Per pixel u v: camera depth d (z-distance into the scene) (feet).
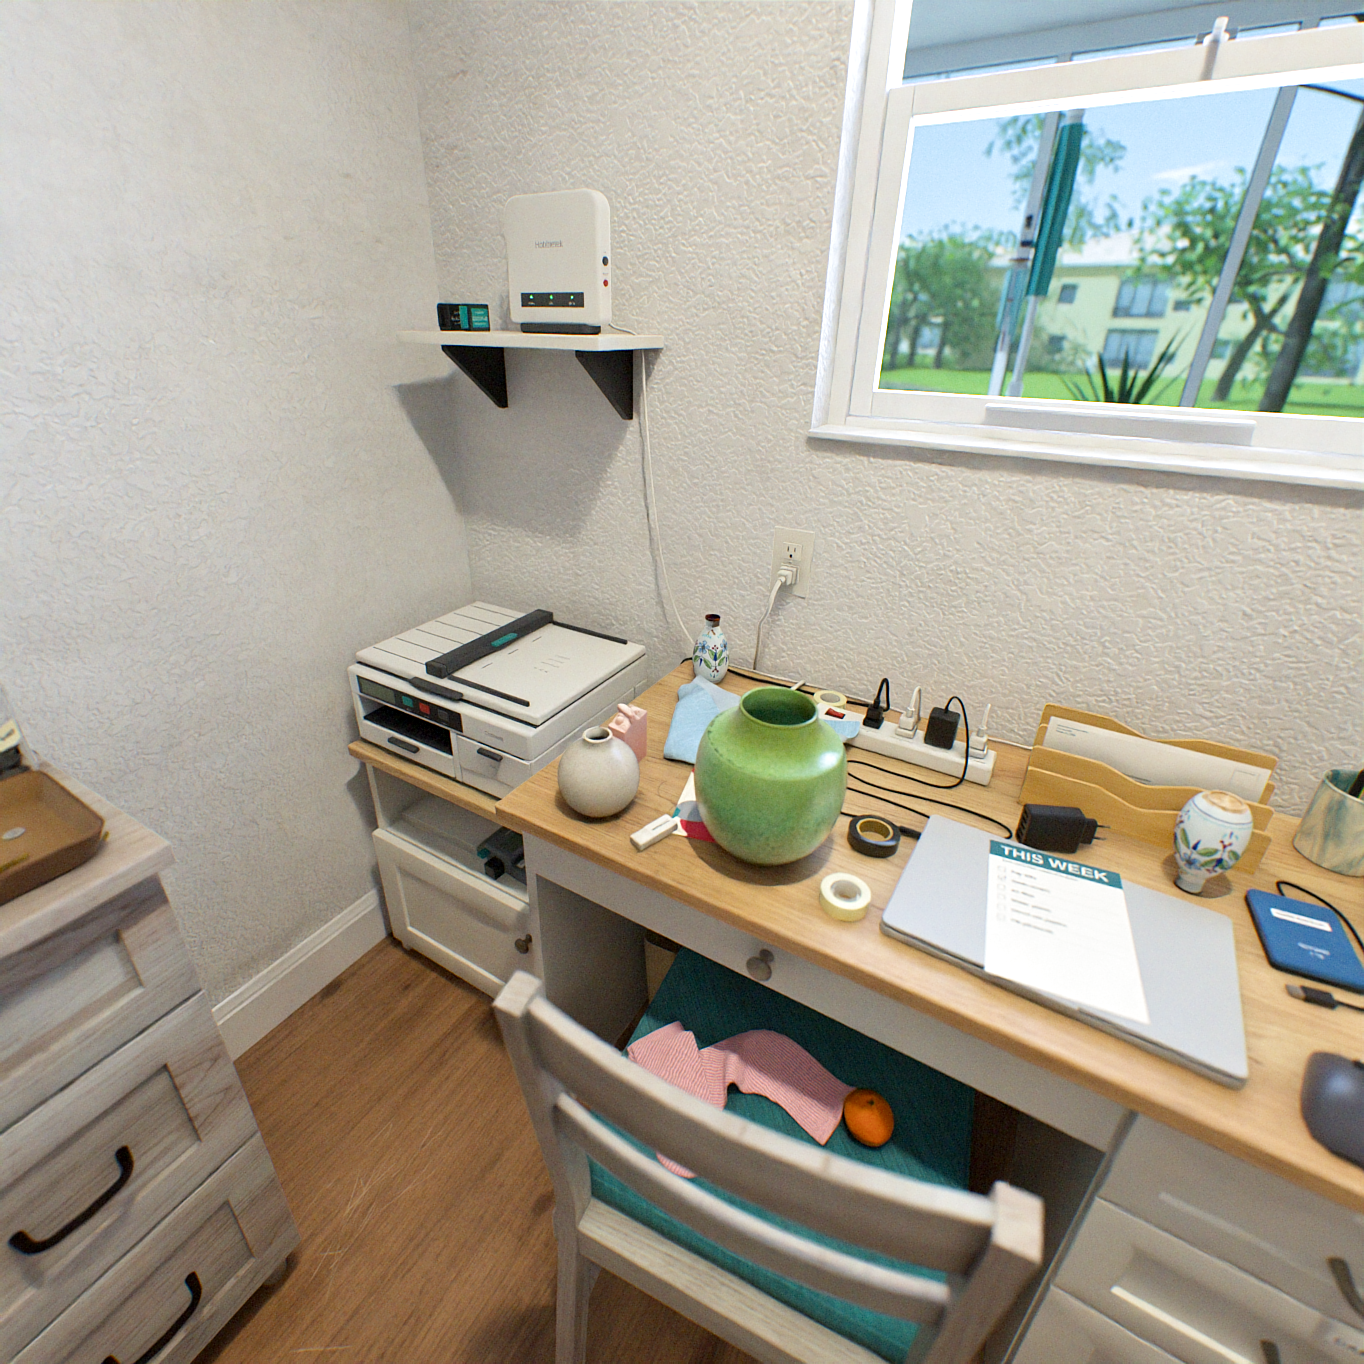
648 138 3.539
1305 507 2.763
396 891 5.016
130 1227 2.652
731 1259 2.497
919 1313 1.811
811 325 3.467
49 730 3.330
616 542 4.587
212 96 3.279
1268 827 3.053
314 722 4.566
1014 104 2.978
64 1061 2.305
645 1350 3.343
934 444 3.332
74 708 3.396
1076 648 3.385
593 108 3.626
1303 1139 1.883
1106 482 3.073
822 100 3.095
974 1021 2.200
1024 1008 2.231
